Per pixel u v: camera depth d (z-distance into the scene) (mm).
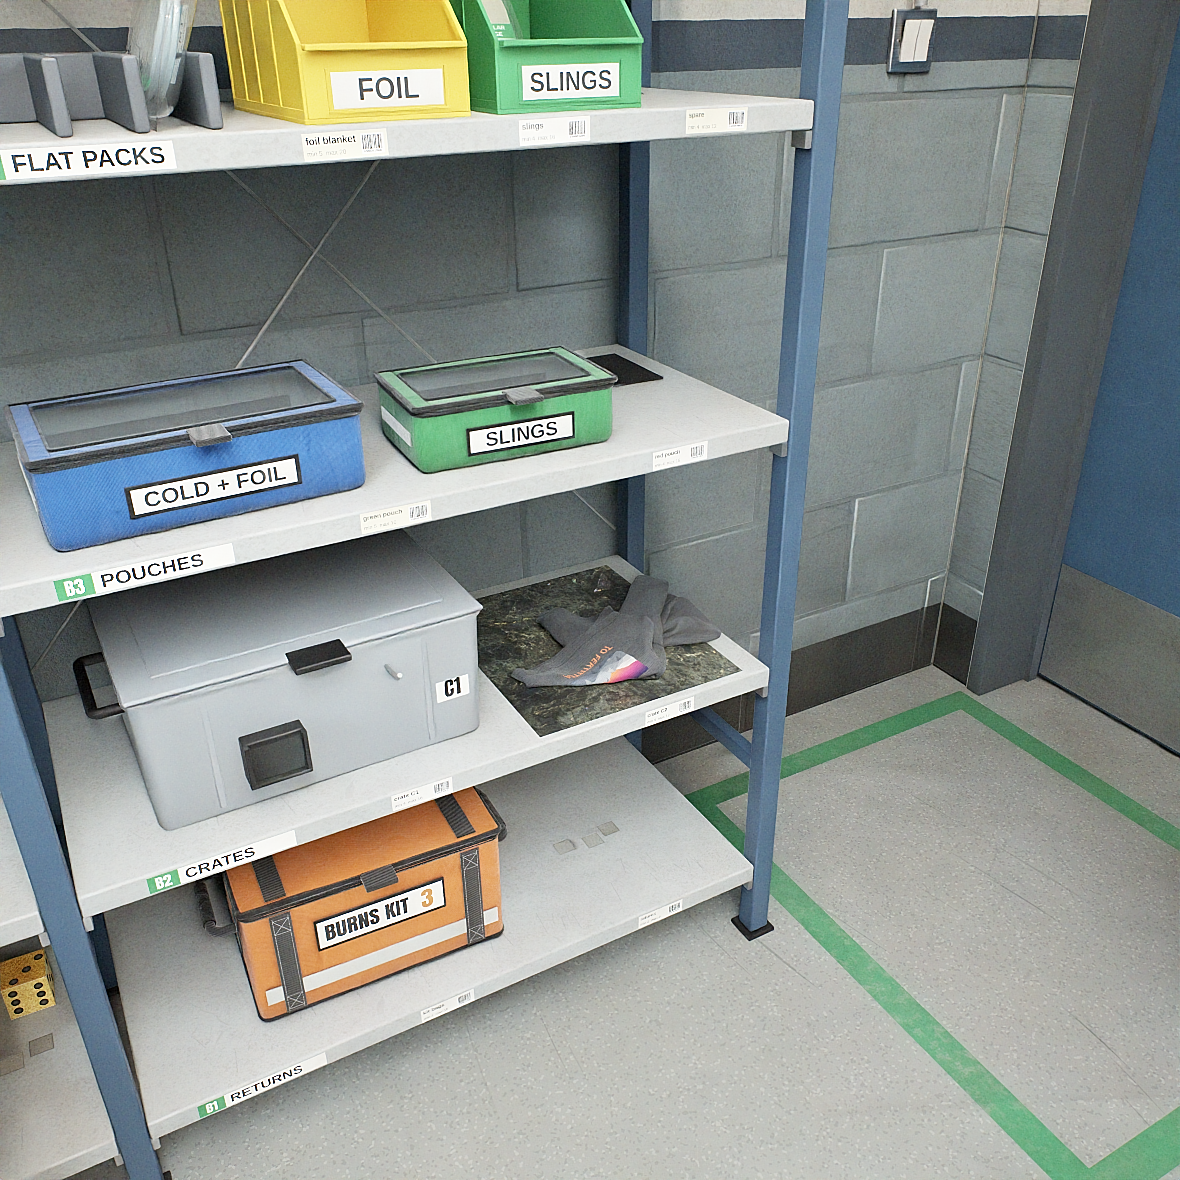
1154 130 1757
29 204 1161
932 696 2194
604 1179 1286
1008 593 2097
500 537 1631
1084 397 1958
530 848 1599
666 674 1390
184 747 1093
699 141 1523
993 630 2123
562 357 1217
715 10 1456
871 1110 1363
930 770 1978
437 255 1404
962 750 2031
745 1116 1358
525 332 1511
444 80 925
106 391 1078
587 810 1675
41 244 1181
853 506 1985
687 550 1825
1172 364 1824
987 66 1720
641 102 1089
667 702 1336
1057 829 1830
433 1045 1458
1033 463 1971
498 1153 1317
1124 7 1630
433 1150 1322
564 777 1749
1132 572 1988
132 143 810
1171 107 1724
